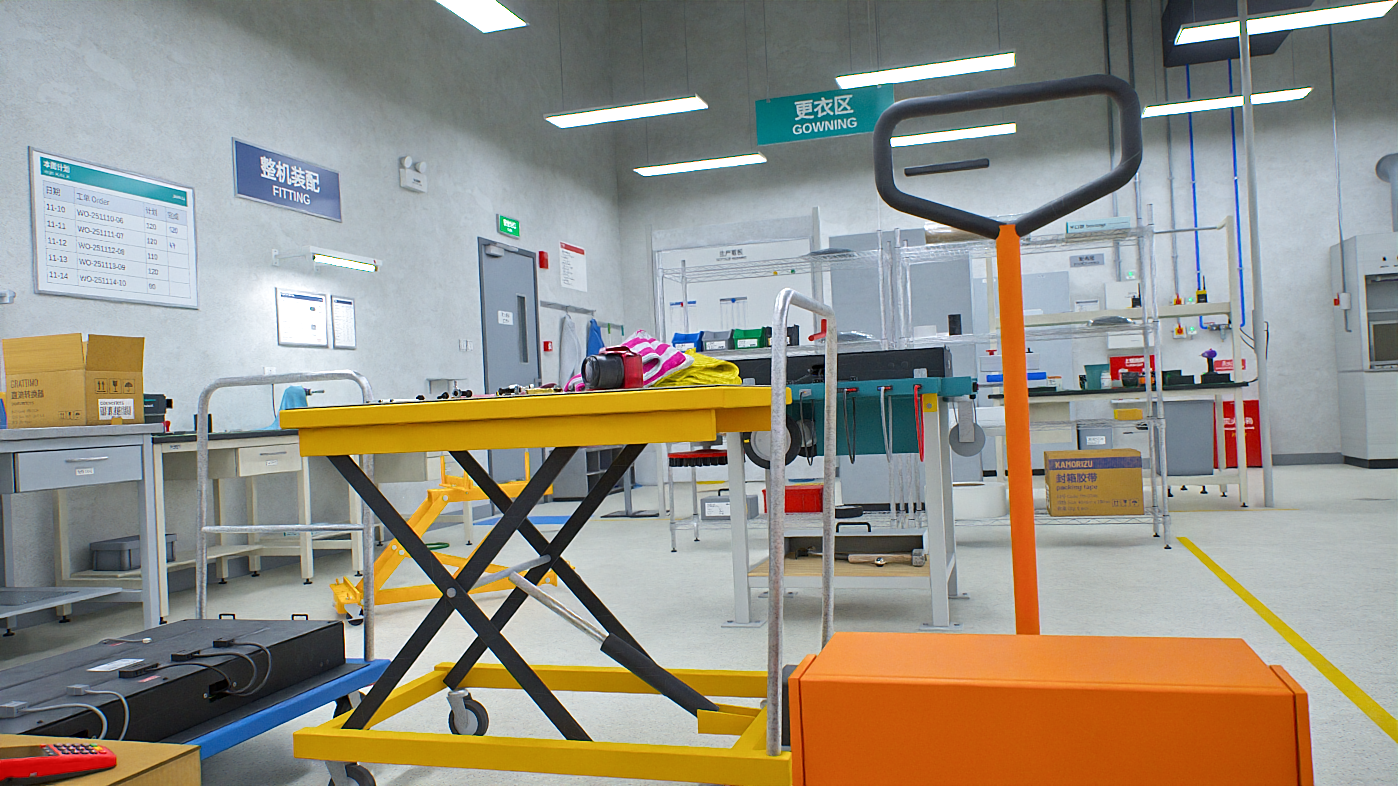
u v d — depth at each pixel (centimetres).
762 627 356.1
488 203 820.0
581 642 346.6
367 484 202.3
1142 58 944.0
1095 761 116.7
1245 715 112.2
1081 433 929.1
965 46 989.2
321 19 629.2
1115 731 116.0
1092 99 956.5
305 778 226.3
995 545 519.6
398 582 494.4
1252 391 919.2
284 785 222.5
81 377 365.7
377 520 607.1
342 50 647.8
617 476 231.8
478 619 195.4
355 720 205.3
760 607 391.1
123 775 124.6
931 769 121.9
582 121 801.2
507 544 619.6
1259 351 619.9
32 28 440.7
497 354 821.8
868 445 360.1
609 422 184.0
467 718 244.0
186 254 516.0
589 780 216.6
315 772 229.9
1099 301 955.6
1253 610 345.3
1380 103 889.5
